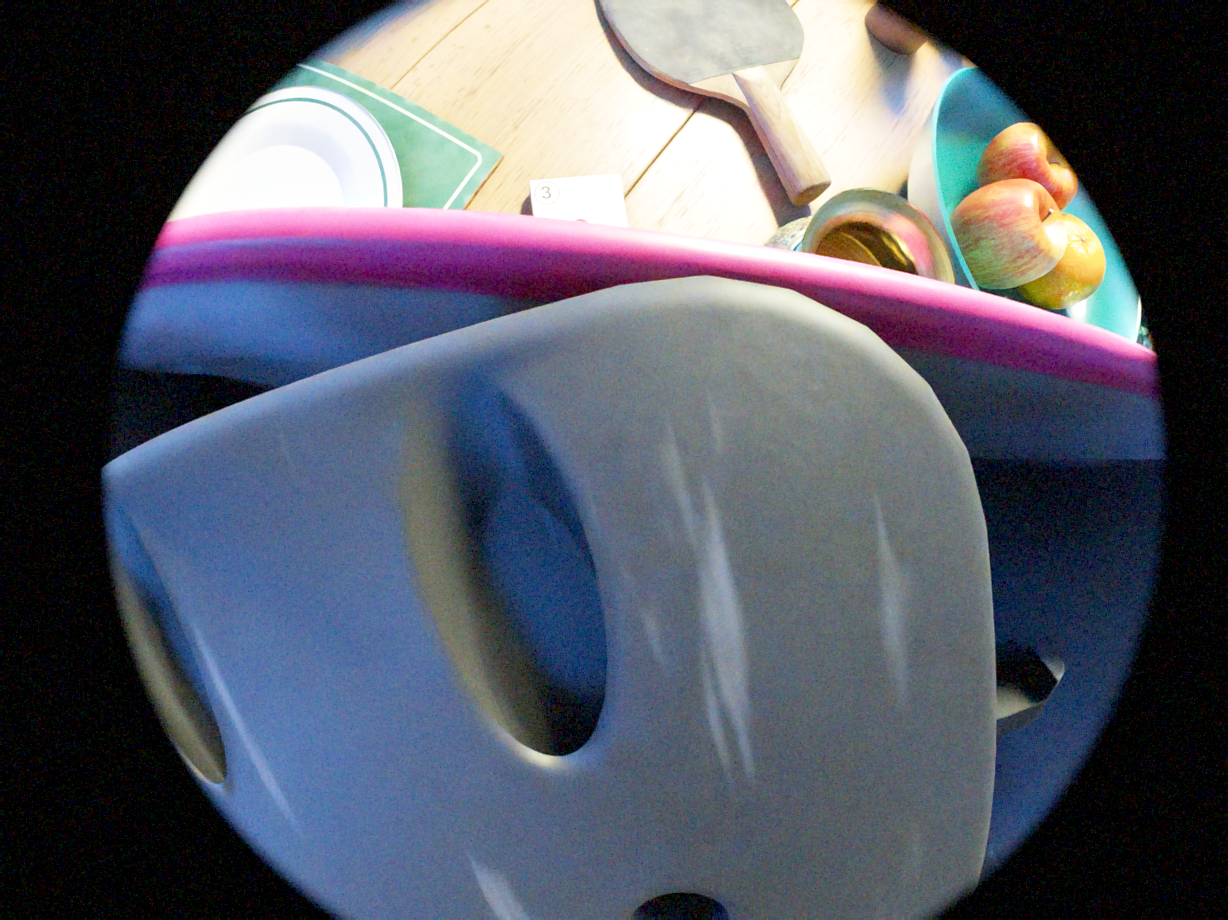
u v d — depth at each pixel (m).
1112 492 0.143
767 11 0.304
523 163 0.295
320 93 0.248
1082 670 0.146
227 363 0.059
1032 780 0.158
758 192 0.322
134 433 0.060
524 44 0.290
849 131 0.333
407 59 0.277
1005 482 0.191
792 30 0.307
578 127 0.300
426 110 0.277
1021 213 0.251
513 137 0.293
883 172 0.339
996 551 0.194
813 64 0.326
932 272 0.244
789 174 0.303
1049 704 0.158
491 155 0.286
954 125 0.309
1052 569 0.164
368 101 0.270
